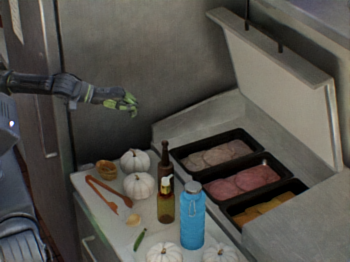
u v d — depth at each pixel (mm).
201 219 1748
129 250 1809
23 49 2270
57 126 2106
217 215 1914
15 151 3816
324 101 1709
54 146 2222
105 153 2265
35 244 1326
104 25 1990
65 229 2506
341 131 1956
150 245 1826
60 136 2133
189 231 1761
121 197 1994
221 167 2117
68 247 2568
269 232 1727
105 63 2067
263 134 2288
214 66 2301
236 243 1824
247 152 2252
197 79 2294
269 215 1779
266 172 2153
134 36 2067
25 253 1315
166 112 2304
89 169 2148
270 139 2260
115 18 1996
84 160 2235
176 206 1975
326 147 1856
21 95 2581
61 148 2161
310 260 1622
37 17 1919
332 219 1722
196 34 2185
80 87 1805
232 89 2302
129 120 2240
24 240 1329
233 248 1727
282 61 1735
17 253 1311
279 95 1978
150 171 2133
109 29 2006
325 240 1667
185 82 2274
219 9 2050
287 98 1933
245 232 1760
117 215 1942
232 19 1979
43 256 1336
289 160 2149
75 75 1833
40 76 1823
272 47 1805
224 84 2371
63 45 1955
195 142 2246
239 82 2249
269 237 1713
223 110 2327
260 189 2014
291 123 2009
